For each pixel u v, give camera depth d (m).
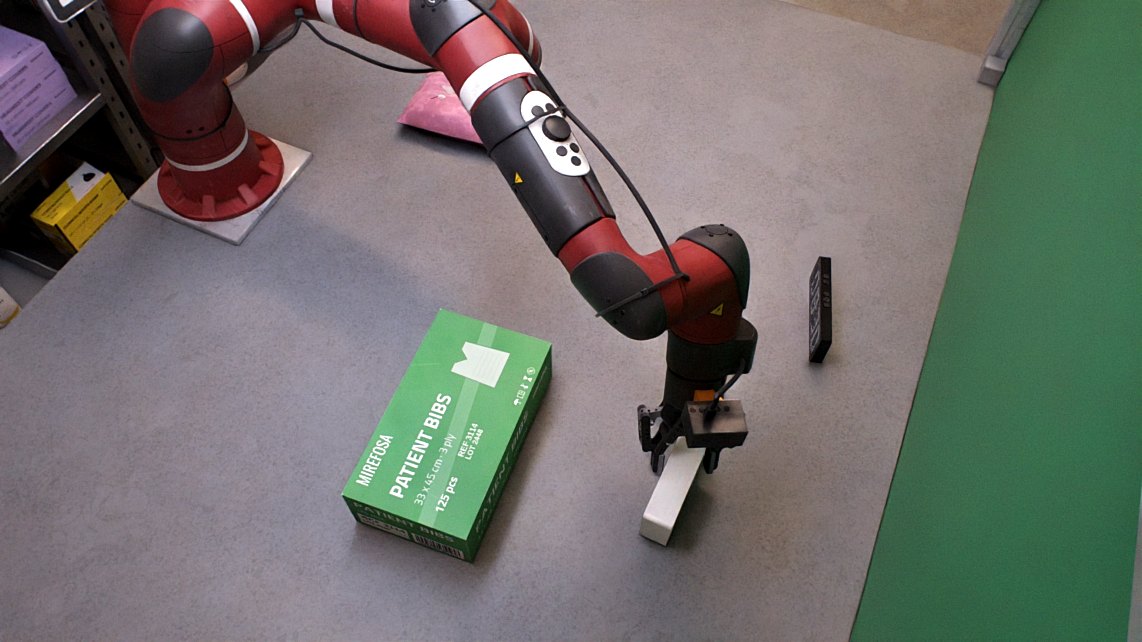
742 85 1.592
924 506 0.949
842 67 1.621
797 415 1.217
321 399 1.228
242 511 1.136
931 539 0.872
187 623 1.057
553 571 1.094
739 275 0.936
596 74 1.607
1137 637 0.364
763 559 1.104
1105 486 0.539
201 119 1.249
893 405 1.227
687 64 1.624
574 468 1.172
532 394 1.147
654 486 1.158
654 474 1.167
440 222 1.409
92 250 1.374
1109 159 0.781
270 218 1.412
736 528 1.126
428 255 1.371
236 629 1.053
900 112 1.555
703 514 1.136
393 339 1.284
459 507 1.040
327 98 1.568
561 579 1.088
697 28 1.681
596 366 1.260
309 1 1.184
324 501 1.144
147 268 1.355
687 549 1.110
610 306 0.878
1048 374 0.721
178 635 1.049
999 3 2.909
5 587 1.080
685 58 1.633
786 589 1.083
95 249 1.375
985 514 0.740
